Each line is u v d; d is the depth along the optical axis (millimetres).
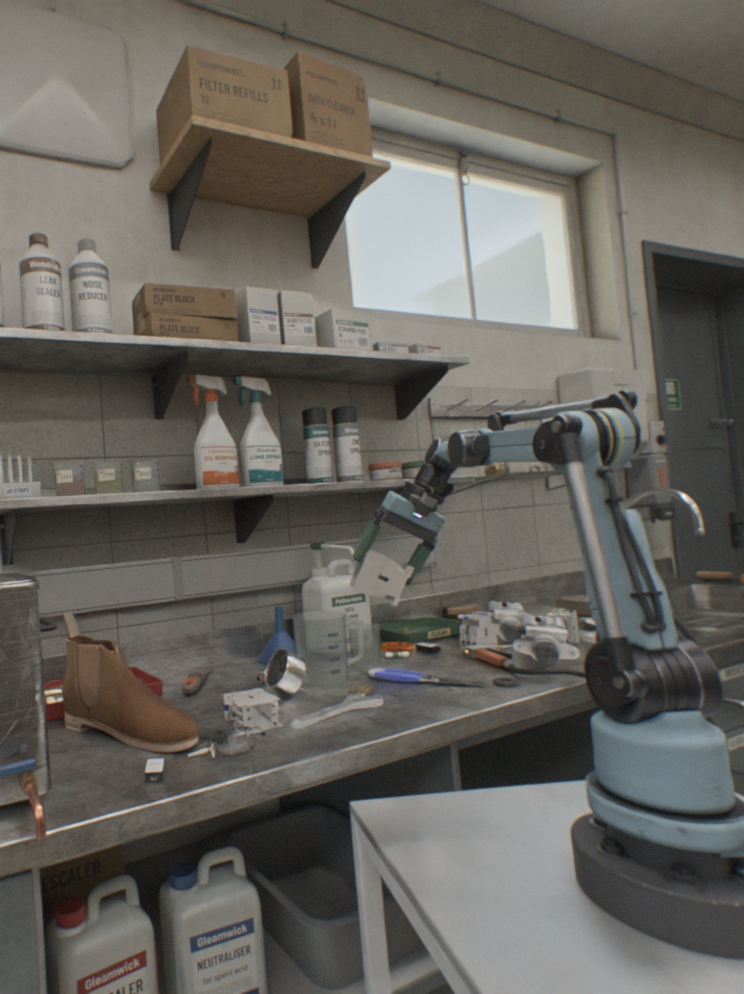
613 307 2257
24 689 752
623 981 479
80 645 1047
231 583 1463
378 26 1846
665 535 2261
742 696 1311
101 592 1331
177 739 890
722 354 2895
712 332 2896
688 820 521
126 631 1384
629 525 588
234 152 1361
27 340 1128
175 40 1551
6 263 1336
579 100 2233
